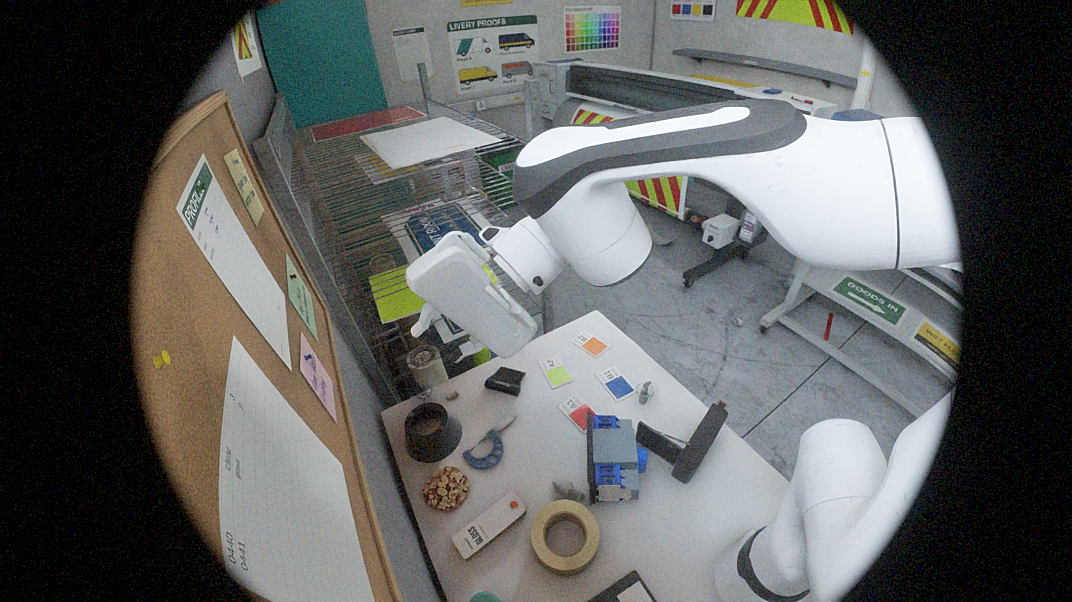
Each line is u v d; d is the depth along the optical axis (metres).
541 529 0.643
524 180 0.329
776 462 1.615
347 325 0.896
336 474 0.379
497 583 0.613
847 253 0.231
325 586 0.231
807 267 2.038
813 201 0.223
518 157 0.349
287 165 1.073
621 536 0.666
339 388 0.574
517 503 0.709
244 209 0.431
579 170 0.303
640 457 0.700
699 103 2.401
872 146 0.201
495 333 0.494
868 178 0.201
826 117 1.754
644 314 2.454
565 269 2.906
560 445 0.821
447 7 2.830
